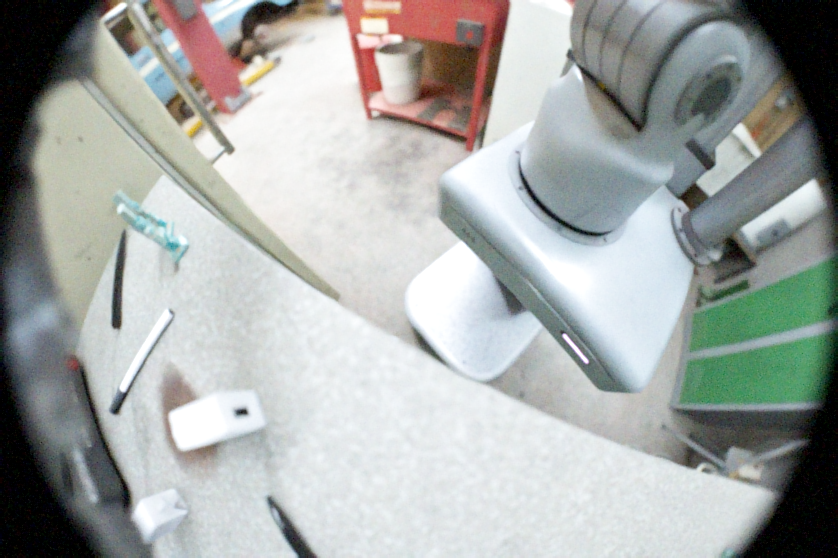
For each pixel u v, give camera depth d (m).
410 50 1.149
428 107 1.325
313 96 1.667
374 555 0.084
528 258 0.199
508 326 0.771
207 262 0.147
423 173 1.295
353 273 1.111
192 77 1.499
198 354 0.125
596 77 0.111
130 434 0.097
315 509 0.095
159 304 0.137
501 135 1.091
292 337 0.129
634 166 0.115
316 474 0.103
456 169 0.226
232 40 1.587
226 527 0.083
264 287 0.139
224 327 0.131
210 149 1.553
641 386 0.154
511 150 0.235
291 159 1.391
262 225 0.479
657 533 0.066
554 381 0.924
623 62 0.074
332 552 0.084
